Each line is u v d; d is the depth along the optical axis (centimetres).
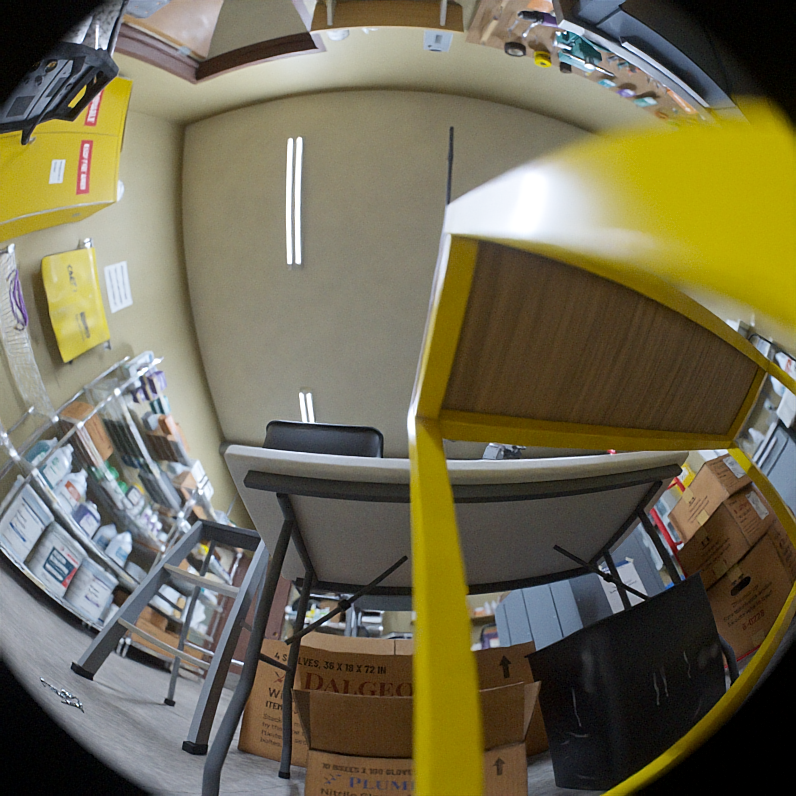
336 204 213.9
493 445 104.8
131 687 32.0
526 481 53.6
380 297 253.8
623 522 65.7
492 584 78.6
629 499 59.7
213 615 267.0
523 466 53.6
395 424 320.5
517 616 112.9
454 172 198.1
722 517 39.8
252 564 84.8
